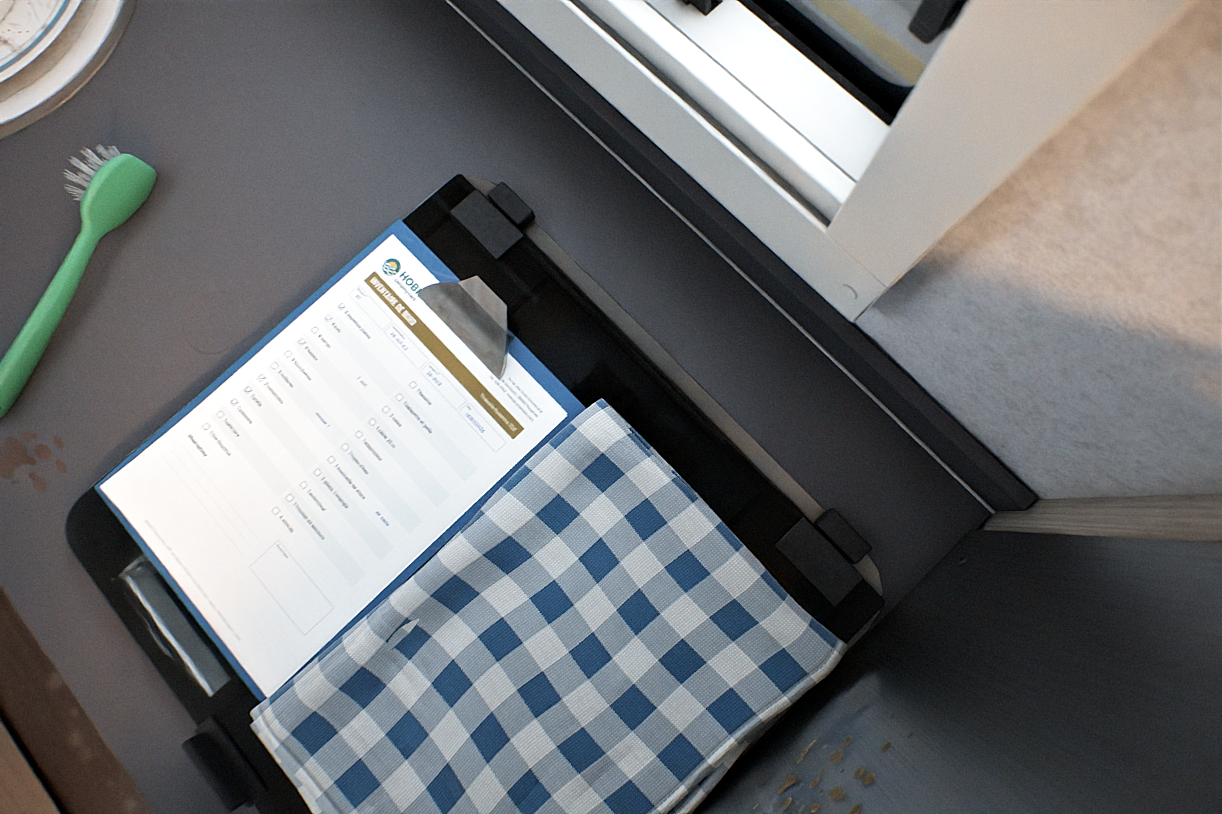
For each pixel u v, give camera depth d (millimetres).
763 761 369
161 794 409
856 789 278
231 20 518
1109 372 263
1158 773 176
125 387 463
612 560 406
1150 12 132
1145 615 229
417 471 425
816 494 423
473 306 434
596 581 404
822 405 434
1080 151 202
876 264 283
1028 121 173
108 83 513
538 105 488
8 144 507
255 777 397
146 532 425
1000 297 282
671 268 458
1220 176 174
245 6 520
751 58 313
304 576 415
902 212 243
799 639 382
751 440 430
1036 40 155
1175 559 241
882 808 254
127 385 463
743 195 334
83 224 459
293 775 391
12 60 504
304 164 489
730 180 333
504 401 431
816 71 310
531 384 433
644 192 470
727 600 397
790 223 317
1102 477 320
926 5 233
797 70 311
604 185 473
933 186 220
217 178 491
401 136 489
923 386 400
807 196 304
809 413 433
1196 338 218
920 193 227
